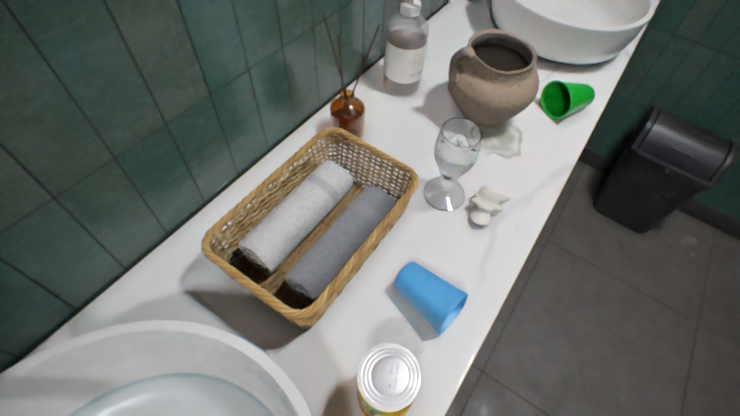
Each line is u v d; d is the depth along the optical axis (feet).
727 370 4.820
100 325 1.929
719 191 5.643
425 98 3.085
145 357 1.634
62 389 1.540
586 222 5.847
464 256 2.346
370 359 1.653
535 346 4.742
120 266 2.051
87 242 1.821
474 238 2.422
